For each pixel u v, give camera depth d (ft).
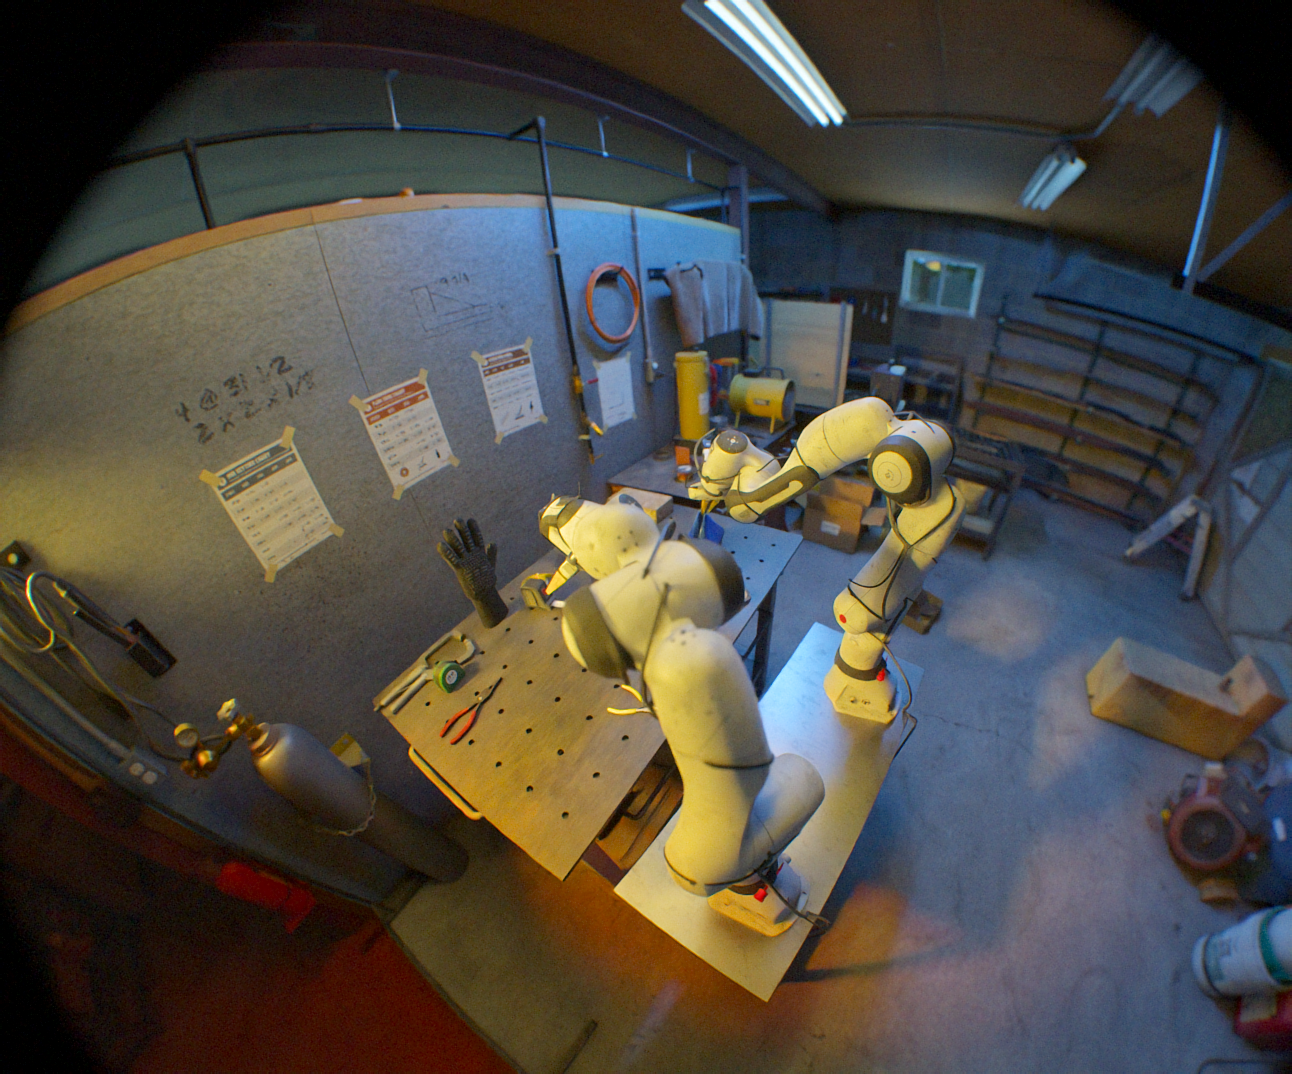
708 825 1.470
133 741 1.561
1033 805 4.647
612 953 3.900
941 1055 2.749
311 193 3.315
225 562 2.055
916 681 3.549
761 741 1.420
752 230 11.732
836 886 4.326
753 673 5.596
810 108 3.327
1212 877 2.942
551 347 4.062
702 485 3.456
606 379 5.010
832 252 11.097
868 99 3.139
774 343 7.936
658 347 5.625
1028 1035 2.650
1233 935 2.109
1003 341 10.168
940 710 6.011
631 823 4.134
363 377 2.539
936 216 8.673
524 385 3.986
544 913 4.221
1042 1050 2.483
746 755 1.362
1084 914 3.434
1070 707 5.712
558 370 4.292
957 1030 2.903
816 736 3.232
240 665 2.319
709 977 3.687
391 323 2.522
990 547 8.608
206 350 1.449
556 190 7.033
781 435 7.041
